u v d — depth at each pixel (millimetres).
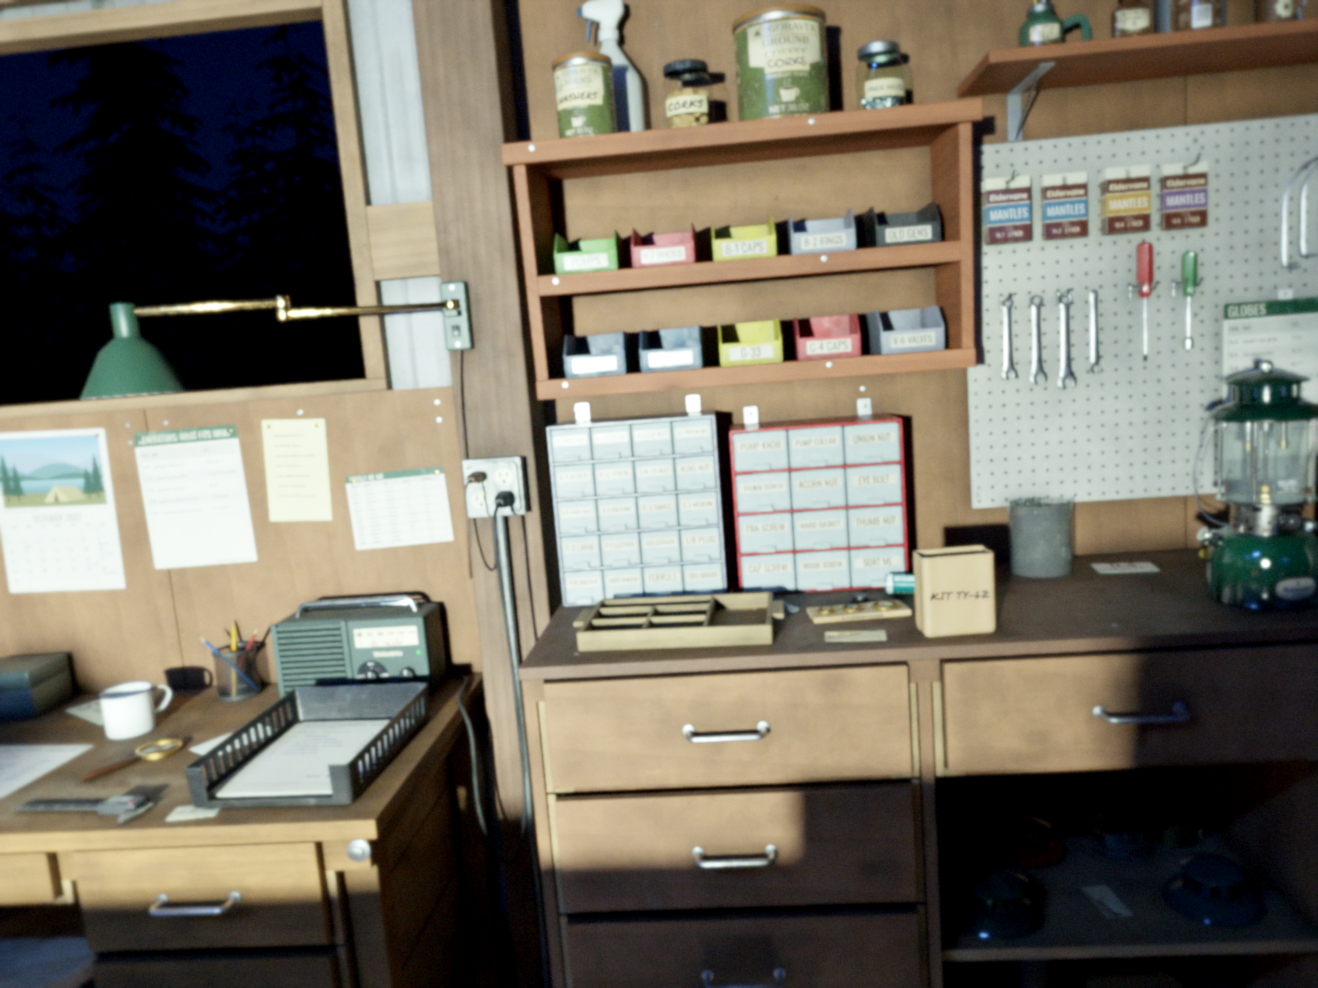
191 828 1377
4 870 1414
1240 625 1374
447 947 1872
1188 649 1366
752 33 1556
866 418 1751
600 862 1466
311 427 1923
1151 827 1760
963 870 1607
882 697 1398
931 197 1768
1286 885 1548
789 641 1463
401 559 1952
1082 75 1658
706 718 1421
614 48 1721
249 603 1988
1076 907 1578
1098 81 1708
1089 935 1503
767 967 1472
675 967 1483
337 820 1363
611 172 1775
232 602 1990
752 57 1562
